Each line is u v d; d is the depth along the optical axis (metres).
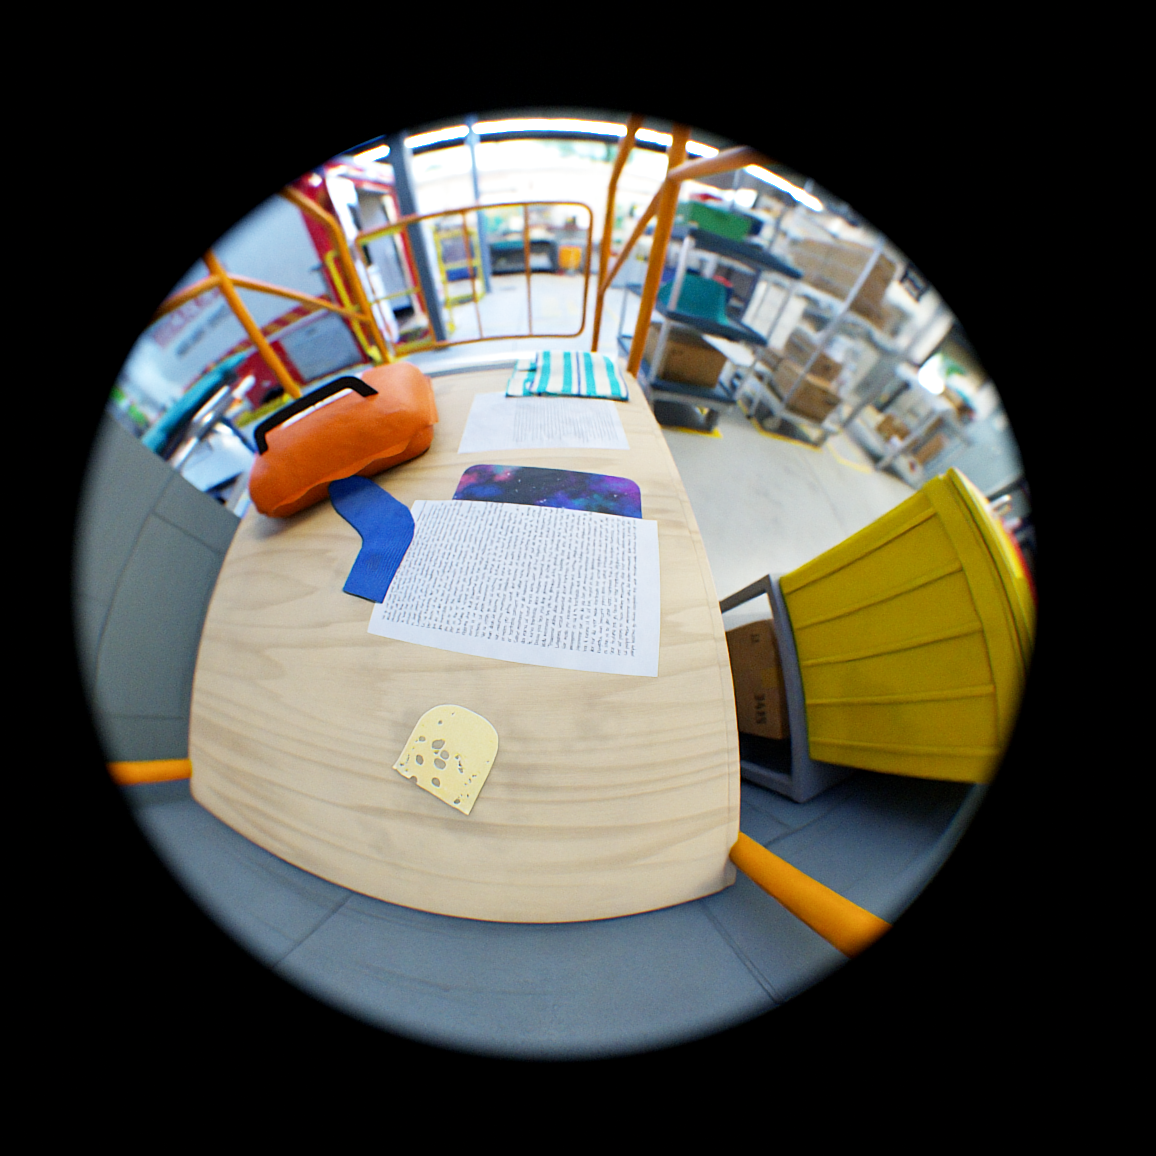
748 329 0.731
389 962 0.076
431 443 0.411
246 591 0.300
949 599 0.116
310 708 0.244
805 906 0.072
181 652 0.264
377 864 0.176
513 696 0.265
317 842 0.174
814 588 0.346
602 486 0.367
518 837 0.206
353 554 0.326
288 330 1.142
